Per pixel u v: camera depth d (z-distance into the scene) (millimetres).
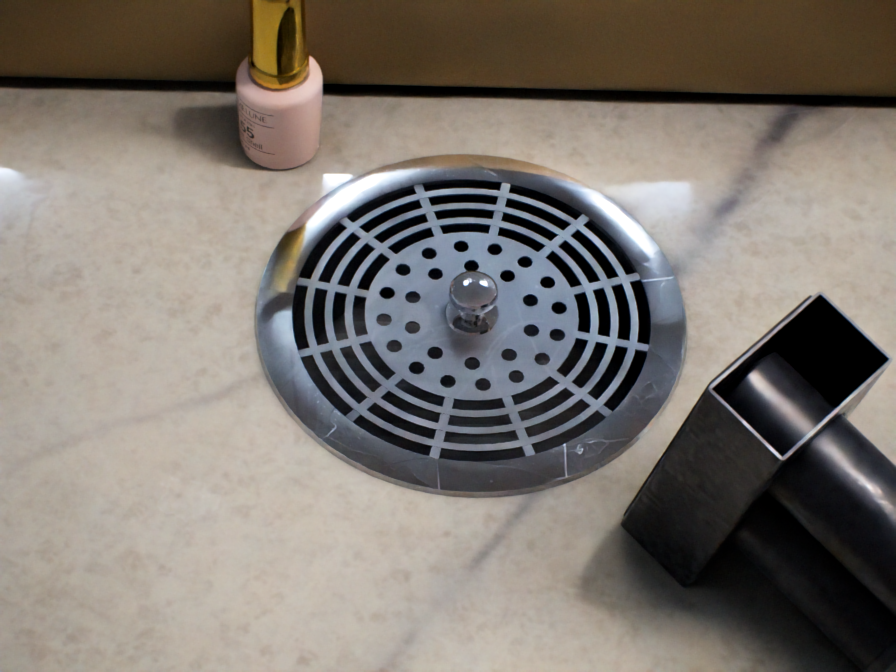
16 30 825
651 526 723
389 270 802
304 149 825
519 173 832
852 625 695
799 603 706
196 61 838
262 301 791
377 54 836
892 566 663
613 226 819
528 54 837
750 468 662
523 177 831
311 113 813
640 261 809
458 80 847
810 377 706
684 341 789
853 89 853
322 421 762
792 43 834
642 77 847
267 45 787
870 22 829
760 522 702
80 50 833
